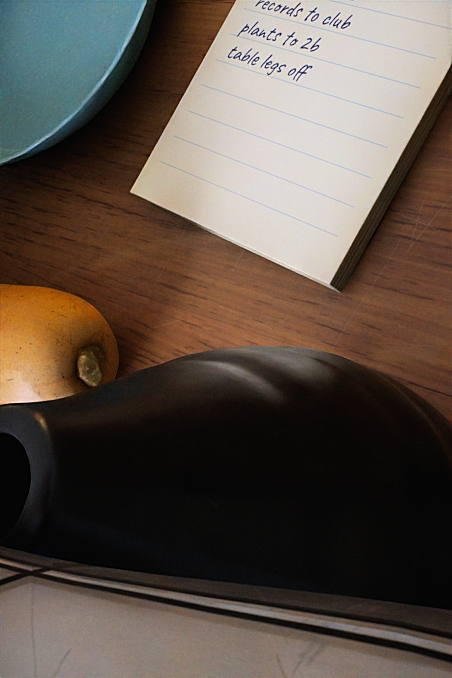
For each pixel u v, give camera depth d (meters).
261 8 0.410
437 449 0.251
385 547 0.227
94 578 0.062
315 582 0.218
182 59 0.438
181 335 0.391
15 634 0.056
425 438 0.251
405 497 0.235
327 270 0.353
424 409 0.269
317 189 0.366
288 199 0.372
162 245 0.411
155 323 0.400
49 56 0.480
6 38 0.503
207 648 0.053
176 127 0.415
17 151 0.469
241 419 0.226
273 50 0.399
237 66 0.407
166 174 0.410
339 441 0.234
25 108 0.478
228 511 0.212
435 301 0.336
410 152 0.354
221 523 0.211
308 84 0.384
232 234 0.382
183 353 0.387
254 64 0.402
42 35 0.488
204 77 0.415
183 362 0.251
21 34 0.497
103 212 0.435
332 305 0.358
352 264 0.356
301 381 0.246
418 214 0.350
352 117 0.368
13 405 0.208
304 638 0.053
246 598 0.058
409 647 0.052
